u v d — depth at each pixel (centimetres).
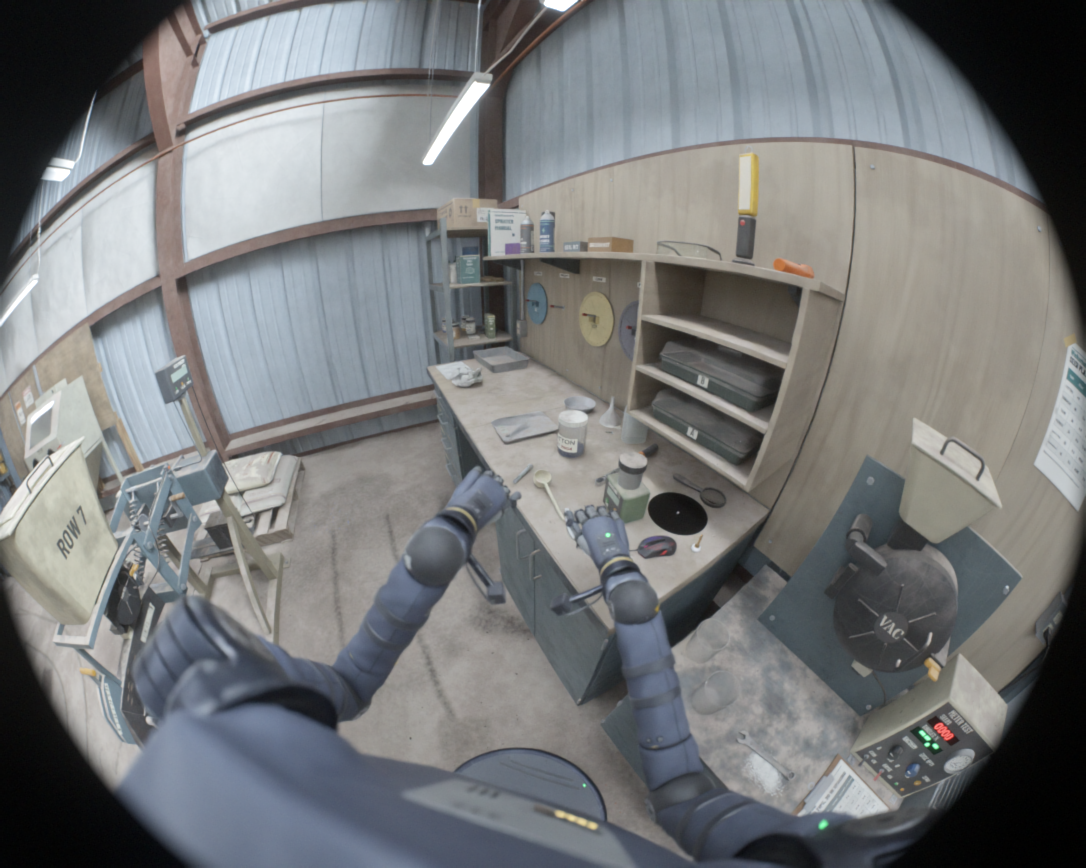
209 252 143.2
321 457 259.1
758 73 45.4
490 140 194.2
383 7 87.1
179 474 86.6
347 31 92.0
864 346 47.7
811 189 44.6
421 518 201.4
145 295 117.6
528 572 104.7
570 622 80.5
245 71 69.0
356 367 253.1
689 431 77.5
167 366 72.8
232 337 183.7
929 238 24.0
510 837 6.7
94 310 80.5
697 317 83.3
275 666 13.1
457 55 150.0
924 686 18.7
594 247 99.6
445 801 9.2
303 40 78.1
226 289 164.9
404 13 100.0
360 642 33.2
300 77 102.9
